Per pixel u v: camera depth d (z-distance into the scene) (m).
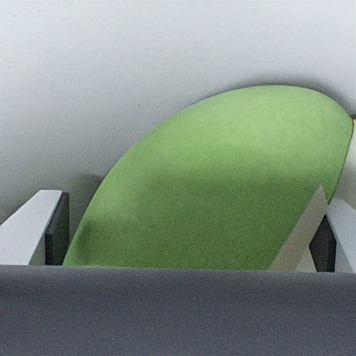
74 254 0.255
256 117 0.241
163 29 0.280
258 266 0.227
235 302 0.115
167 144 0.243
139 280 0.119
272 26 0.288
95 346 0.109
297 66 0.294
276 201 0.230
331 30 0.293
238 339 0.110
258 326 0.111
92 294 0.115
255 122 0.240
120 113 0.285
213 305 0.114
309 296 0.116
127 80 0.282
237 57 0.288
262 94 0.249
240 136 0.237
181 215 0.232
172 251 0.231
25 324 0.111
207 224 0.229
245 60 0.289
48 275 0.120
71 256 0.257
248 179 0.231
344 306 0.114
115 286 0.117
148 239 0.234
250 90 0.253
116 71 0.280
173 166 0.238
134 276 0.120
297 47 0.292
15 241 0.214
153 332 0.111
